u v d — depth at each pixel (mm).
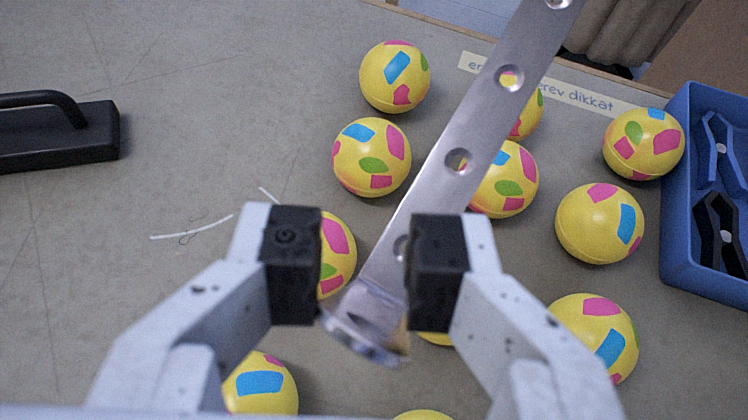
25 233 376
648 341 387
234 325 81
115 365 65
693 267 381
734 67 967
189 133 438
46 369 330
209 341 77
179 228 391
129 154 420
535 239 422
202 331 74
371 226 411
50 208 388
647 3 1515
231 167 425
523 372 68
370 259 154
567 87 518
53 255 370
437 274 84
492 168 379
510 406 67
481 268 84
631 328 326
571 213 382
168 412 55
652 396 366
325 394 342
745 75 921
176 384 64
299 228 89
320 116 463
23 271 361
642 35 1605
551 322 75
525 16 158
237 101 461
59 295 355
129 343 68
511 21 158
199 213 400
